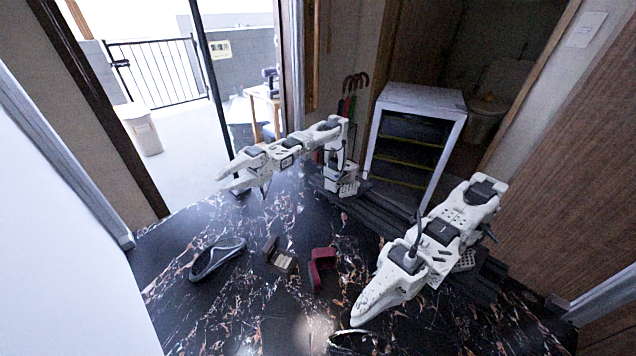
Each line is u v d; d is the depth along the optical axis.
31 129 0.414
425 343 0.457
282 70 1.463
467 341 0.461
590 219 0.829
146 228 0.665
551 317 0.499
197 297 0.518
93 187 0.517
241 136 2.363
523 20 2.415
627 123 0.680
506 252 1.091
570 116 0.755
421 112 1.295
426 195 1.592
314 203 0.757
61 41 0.749
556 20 2.263
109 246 0.502
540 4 2.290
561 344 0.460
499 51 2.647
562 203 0.866
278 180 0.847
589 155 0.762
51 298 0.215
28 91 0.756
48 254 0.253
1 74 0.366
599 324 0.951
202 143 2.628
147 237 0.641
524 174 0.910
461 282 0.528
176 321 0.479
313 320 0.486
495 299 0.486
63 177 0.469
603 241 0.830
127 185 1.086
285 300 0.516
